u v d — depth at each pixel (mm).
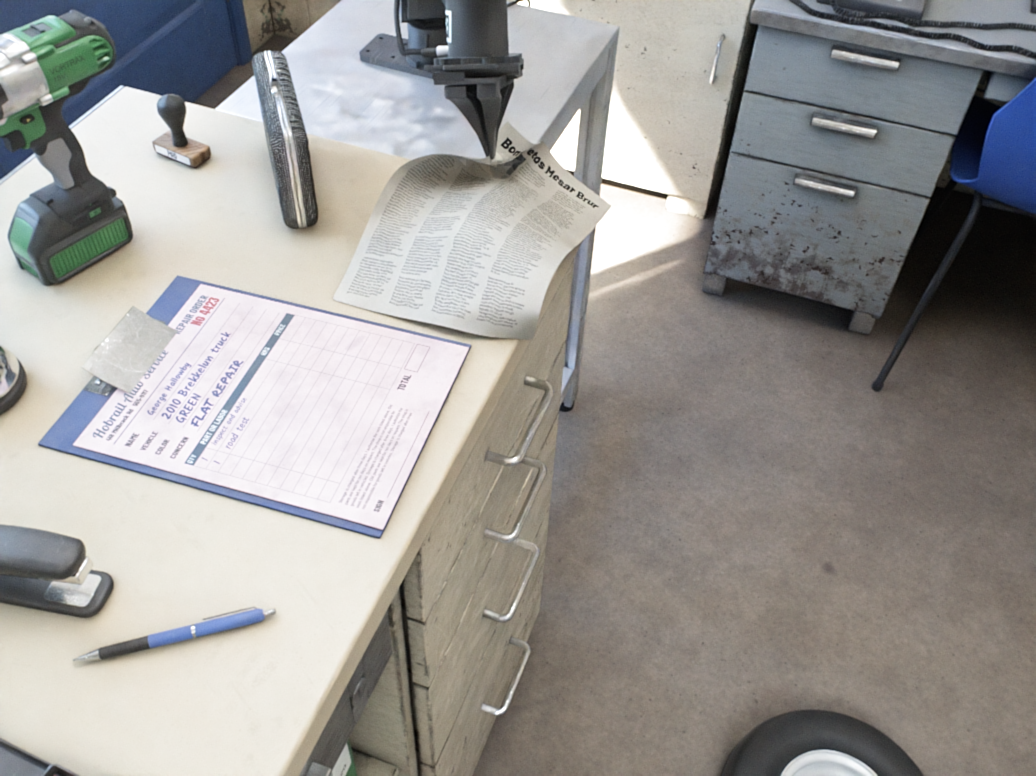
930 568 1879
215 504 806
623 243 2514
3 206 1060
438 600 955
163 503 805
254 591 753
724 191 2133
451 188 1032
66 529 785
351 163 1136
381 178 1119
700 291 2398
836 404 2159
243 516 799
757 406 2147
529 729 1637
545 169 1097
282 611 742
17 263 999
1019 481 2030
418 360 918
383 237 999
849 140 1952
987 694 1708
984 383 2218
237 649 720
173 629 719
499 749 1612
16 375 868
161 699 692
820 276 2195
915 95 1846
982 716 1681
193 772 659
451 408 886
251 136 1166
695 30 2218
